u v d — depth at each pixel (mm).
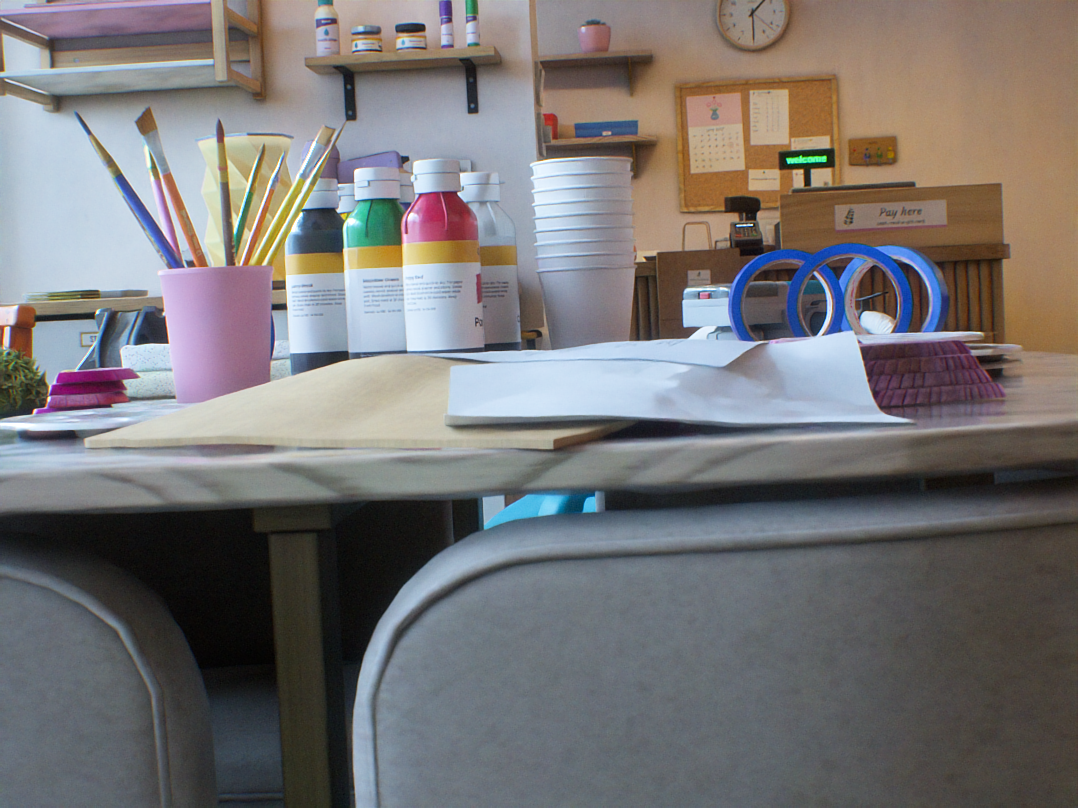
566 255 1278
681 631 727
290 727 866
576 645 730
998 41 6730
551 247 1287
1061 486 772
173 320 1210
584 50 6706
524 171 3406
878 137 6771
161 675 775
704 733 730
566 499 1997
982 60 6739
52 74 3166
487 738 736
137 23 3315
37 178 3480
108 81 3291
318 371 943
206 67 3171
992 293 4797
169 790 778
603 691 731
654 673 729
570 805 737
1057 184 6746
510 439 748
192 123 3450
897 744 731
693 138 6827
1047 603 742
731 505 753
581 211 1275
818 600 724
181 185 3459
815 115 6787
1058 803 753
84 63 3442
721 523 739
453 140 3413
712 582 725
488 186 1319
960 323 4804
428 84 3410
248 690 1580
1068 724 750
